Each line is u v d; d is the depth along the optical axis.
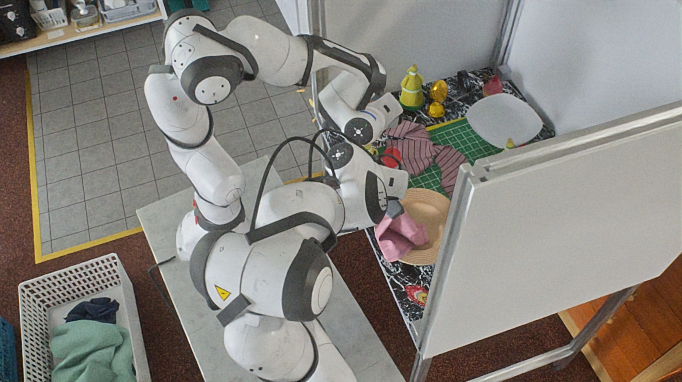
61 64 3.198
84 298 2.341
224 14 3.414
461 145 1.747
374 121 1.339
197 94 1.067
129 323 2.039
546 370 2.114
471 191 0.809
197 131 1.216
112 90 3.061
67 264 2.442
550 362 1.939
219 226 1.510
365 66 1.301
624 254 1.240
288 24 3.153
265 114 2.922
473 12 1.731
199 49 1.065
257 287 0.785
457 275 1.023
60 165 2.766
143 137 2.856
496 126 1.779
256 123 2.887
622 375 1.934
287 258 0.791
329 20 1.579
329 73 1.735
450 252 0.966
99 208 2.609
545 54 1.682
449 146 1.729
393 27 1.674
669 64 1.248
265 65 1.143
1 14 2.934
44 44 3.110
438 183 1.665
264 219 0.856
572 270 1.210
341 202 0.970
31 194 2.666
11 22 2.985
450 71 1.907
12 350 2.190
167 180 2.692
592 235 1.087
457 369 2.127
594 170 0.874
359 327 1.477
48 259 2.457
